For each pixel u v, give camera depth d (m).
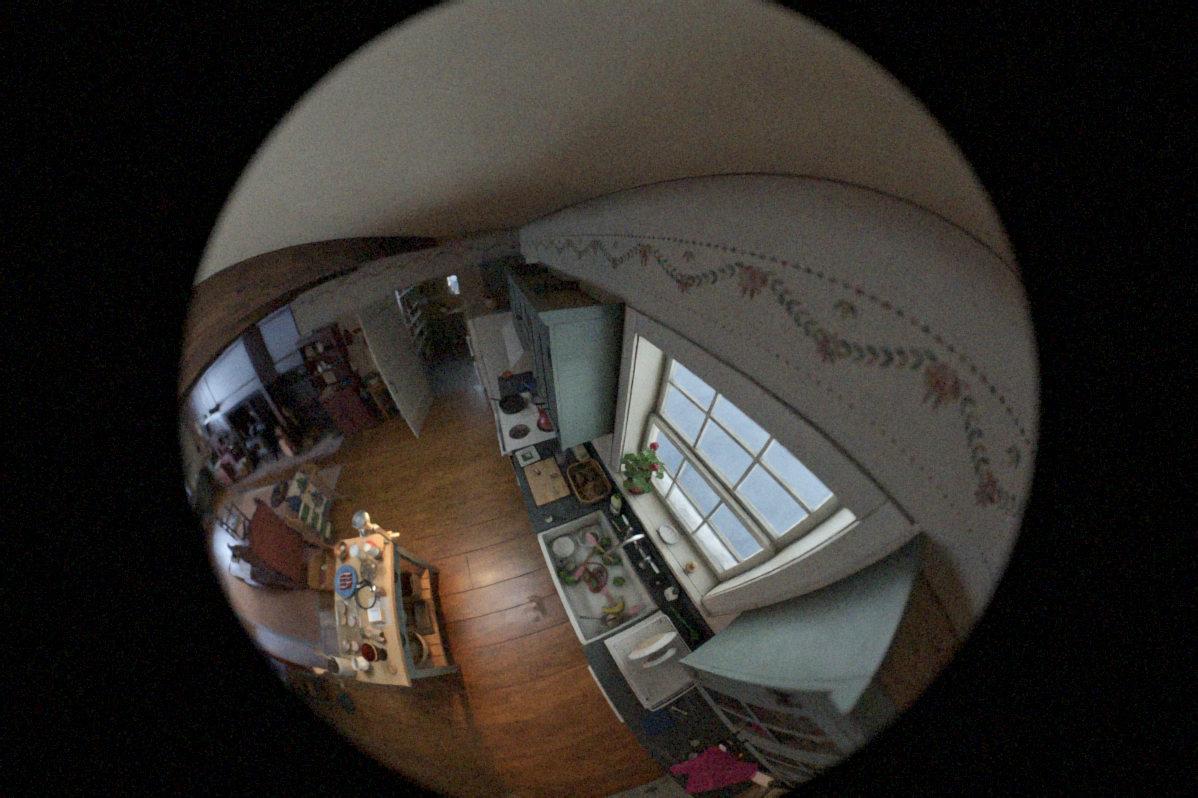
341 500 1.832
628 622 0.955
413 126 0.113
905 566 0.137
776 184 0.281
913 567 0.116
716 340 0.566
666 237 0.602
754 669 0.233
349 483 2.060
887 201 0.125
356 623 0.542
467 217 1.129
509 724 0.638
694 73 0.081
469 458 2.758
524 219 1.790
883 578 0.170
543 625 1.425
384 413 2.940
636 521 1.347
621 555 1.325
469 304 3.116
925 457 0.167
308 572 0.914
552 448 1.854
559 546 1.453
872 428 0.264
